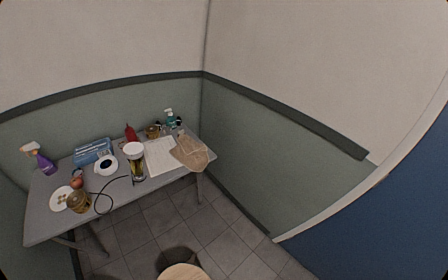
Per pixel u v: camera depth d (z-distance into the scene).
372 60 0.276
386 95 0.277
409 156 0.259
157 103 0.858
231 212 1.201
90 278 0.493
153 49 0.644
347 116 0.399
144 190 0.547
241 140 0.890
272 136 0.693
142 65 0.656
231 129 0.929
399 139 0.273
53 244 0.420
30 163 0.395
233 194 1.228
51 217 0.308
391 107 0.274
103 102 0.610
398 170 0.295
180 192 1.292
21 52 0.202
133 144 0.504
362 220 0.429
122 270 0.633
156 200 1.172
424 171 0.216
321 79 0.427
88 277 0.492
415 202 0.241
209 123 1.118
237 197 1.191
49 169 0.431
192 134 0.938
